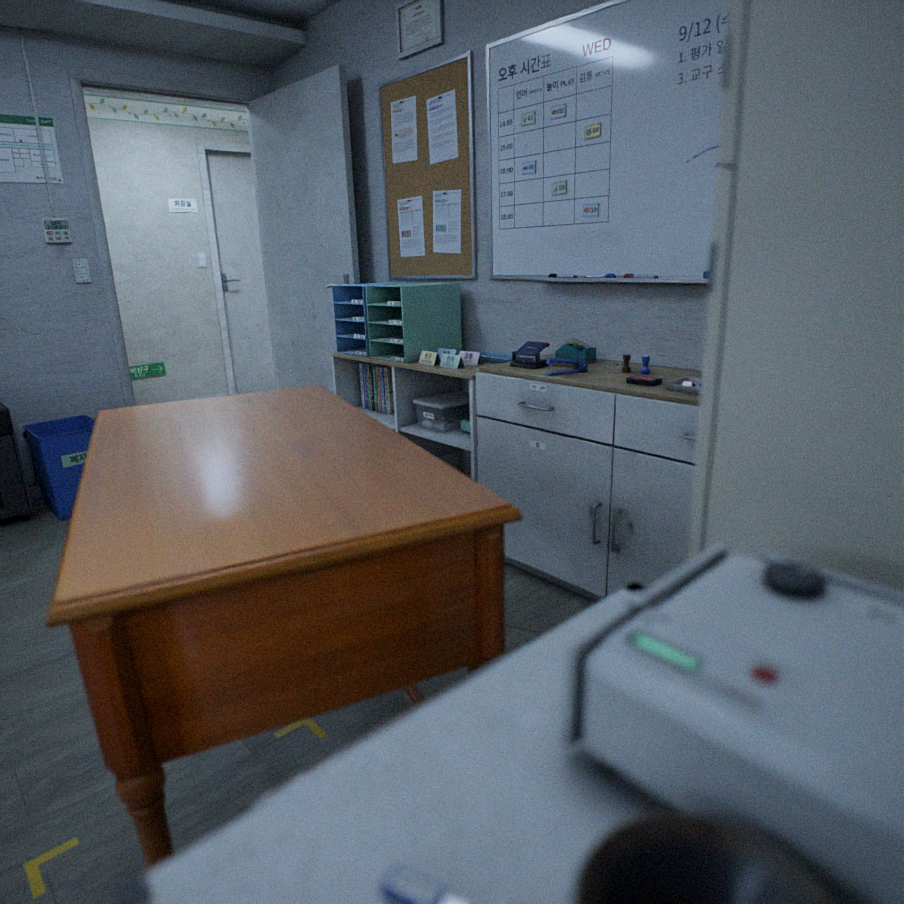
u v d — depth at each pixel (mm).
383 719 1658
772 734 336
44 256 3114
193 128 4953
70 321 3250
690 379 1911
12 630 2110
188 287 5181
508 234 2614
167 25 2986
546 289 2547
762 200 575
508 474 2303
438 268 2975
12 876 1234
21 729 1646
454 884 364
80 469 3050
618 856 328
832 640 415
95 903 1180
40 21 2811
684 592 481
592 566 2102
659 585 493
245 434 1450
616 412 1897
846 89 507
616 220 2233
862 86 498
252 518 970
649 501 1879
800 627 431
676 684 379
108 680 793
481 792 428
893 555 559
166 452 1329
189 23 2987
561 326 2533
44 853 1285
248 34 3175
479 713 503
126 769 834
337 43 3176
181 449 1348
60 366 3261
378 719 1659
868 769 310
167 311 5109
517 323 2702
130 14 2836
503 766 450
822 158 532
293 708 941
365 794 429
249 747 1572
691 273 2073
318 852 387
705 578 501
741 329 616
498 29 2433
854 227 526
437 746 470
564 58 2237
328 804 422
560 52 2244
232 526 943
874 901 301
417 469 1172
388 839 394
